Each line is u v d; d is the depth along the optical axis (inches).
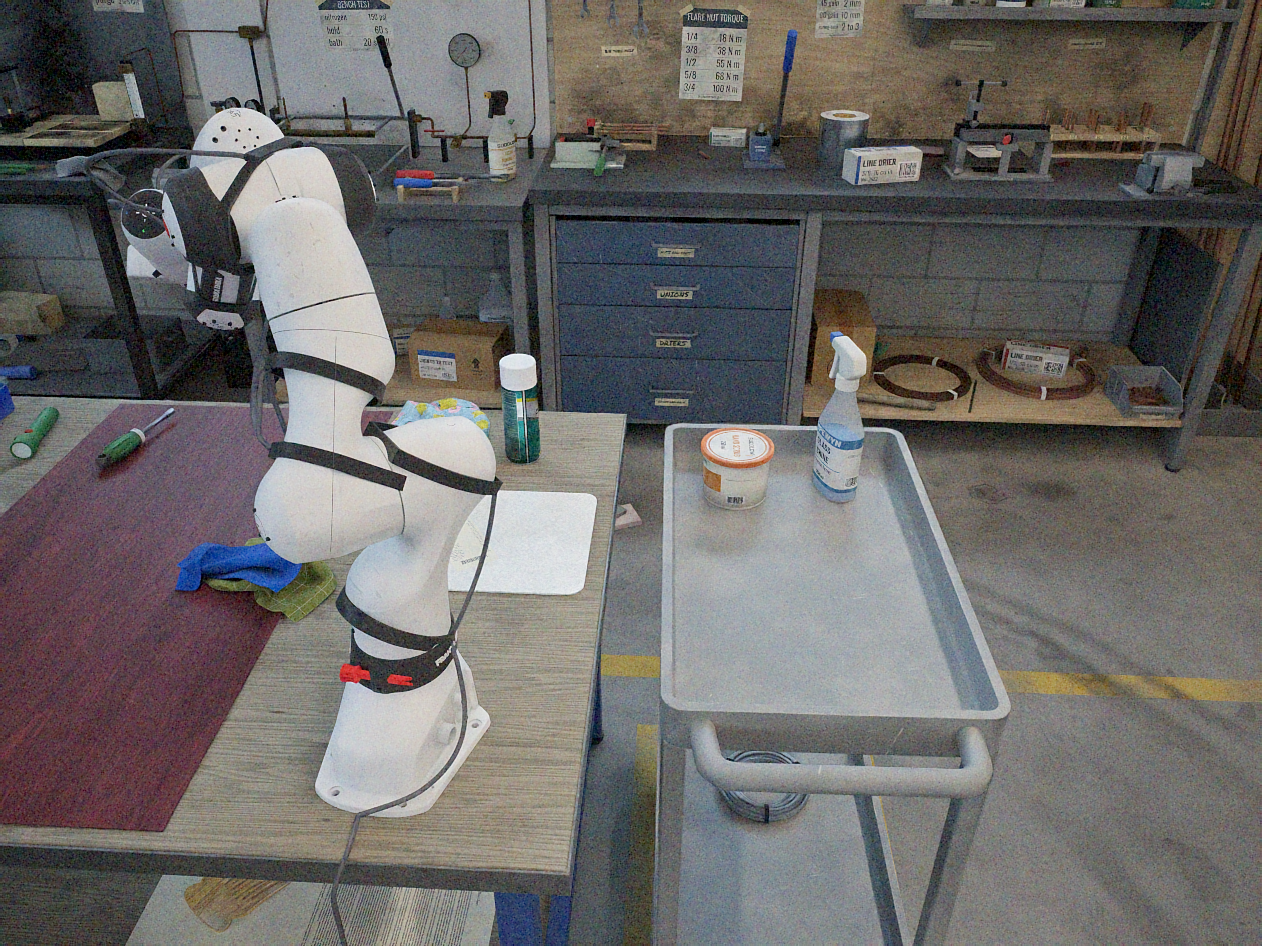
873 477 67.13
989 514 117.98
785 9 123.63
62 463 66.99
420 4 125.39
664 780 48.88
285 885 65.34
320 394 37.70
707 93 129.42
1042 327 144.95
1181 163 104.22
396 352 139.19
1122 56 124.29
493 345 126.83
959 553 111.26
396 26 126.93
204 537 59.68
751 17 124.34
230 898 64.37
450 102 131.57
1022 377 133.93
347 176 41.00
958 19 123.13
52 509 62.22
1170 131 128.64
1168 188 104.99
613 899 73.89
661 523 116.17
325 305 37.39
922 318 145.28
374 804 42.41
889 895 66.40
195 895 64.54
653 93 129.82
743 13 124.11
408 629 42.03
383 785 42.50
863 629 53.76
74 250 147.03
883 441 68.57
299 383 37.98
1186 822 79.97
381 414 73.10
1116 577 107.58
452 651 44.20
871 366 136.72
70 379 133.08
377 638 41.63
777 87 128.57
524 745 45.78
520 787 43.69
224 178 39.05
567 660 50.68
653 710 90.46
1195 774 84.21
